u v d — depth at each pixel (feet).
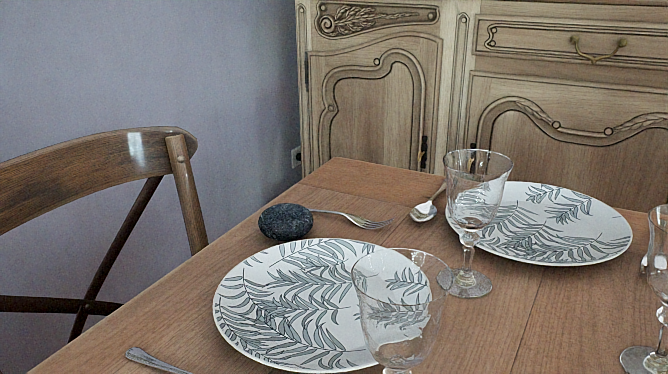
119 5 4.855
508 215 2.966
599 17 4.677
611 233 2.746
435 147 5.790
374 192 3.295
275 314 2.216
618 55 4.689
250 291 2.344
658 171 4.896
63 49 4.461
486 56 5.218
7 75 4.105
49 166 2.885
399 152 6.004
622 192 5.100
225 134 6.488
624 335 2.129
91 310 3.060
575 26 4.749
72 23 4.489
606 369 1.966
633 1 4.494
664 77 4.625
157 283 2.462
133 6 4.988
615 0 4.546
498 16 5.012
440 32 5.332
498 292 2.382
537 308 2.280
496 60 5.189
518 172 5.477
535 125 5.236
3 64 4.065
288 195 3.267
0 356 4.482
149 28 5.195
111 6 4.784
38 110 4.368
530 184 3.205
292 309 2.244
